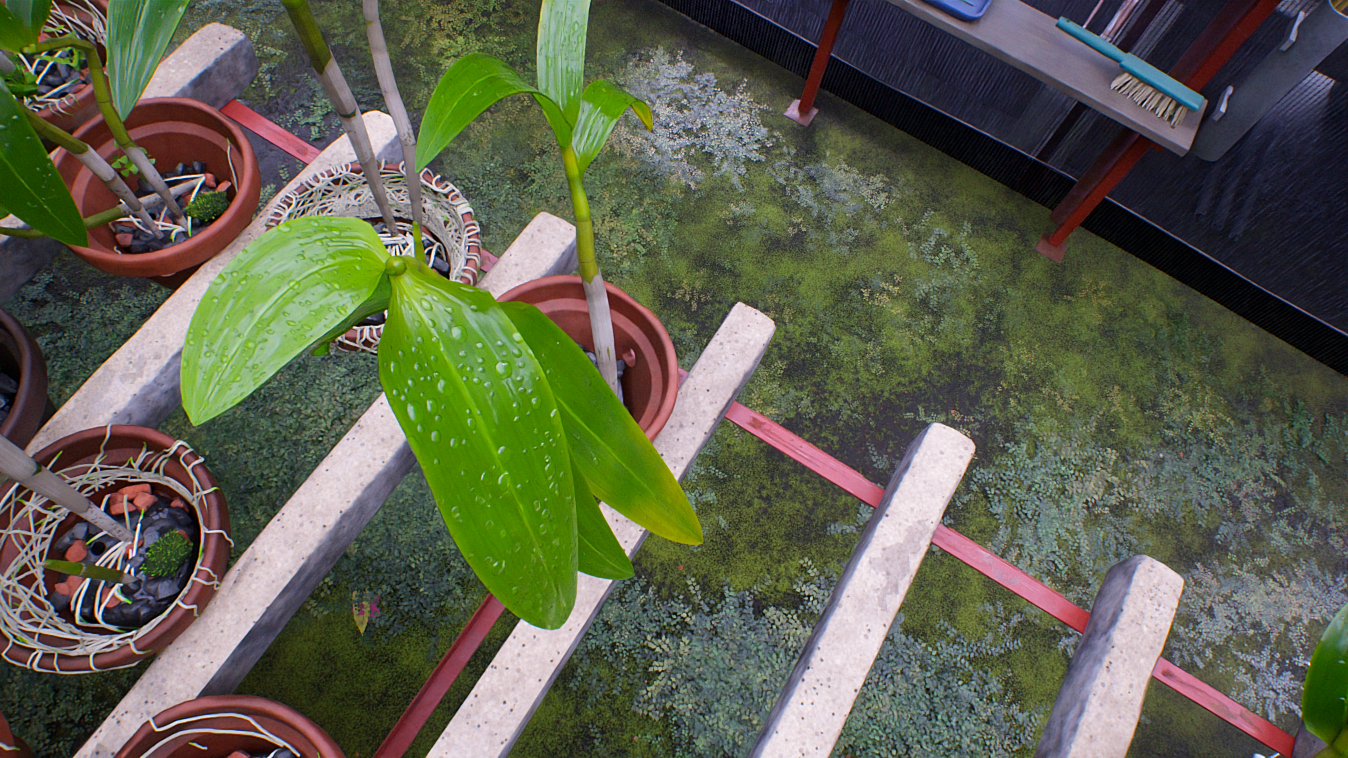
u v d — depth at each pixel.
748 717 1.354
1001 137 1.924
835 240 1.763
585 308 0.730
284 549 0.628
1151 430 1.653
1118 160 1.575
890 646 1.423
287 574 0.621
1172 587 0.684
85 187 0.731
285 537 0.632
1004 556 1.517
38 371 0.642
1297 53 1.187
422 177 0.739
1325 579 1.560
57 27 0.753
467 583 1.406
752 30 1.907
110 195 0.758
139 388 0.668
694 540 0.526
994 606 1.478
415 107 1.797
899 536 0.679
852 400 1.614
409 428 0.271
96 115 0.764
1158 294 1.789
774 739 0.609
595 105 0.590
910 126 1.883
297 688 1.315
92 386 0.664
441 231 0.756
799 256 1.738
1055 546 1.533
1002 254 1.790
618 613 1.404
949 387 1.646
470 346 0.293
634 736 1.336
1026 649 1.452
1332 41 1.155
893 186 1.837
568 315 0.734
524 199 1.728
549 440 0.320
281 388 1.502
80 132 0.724
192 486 0.634
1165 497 1.596
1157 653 0.660
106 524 0.603
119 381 0.668
